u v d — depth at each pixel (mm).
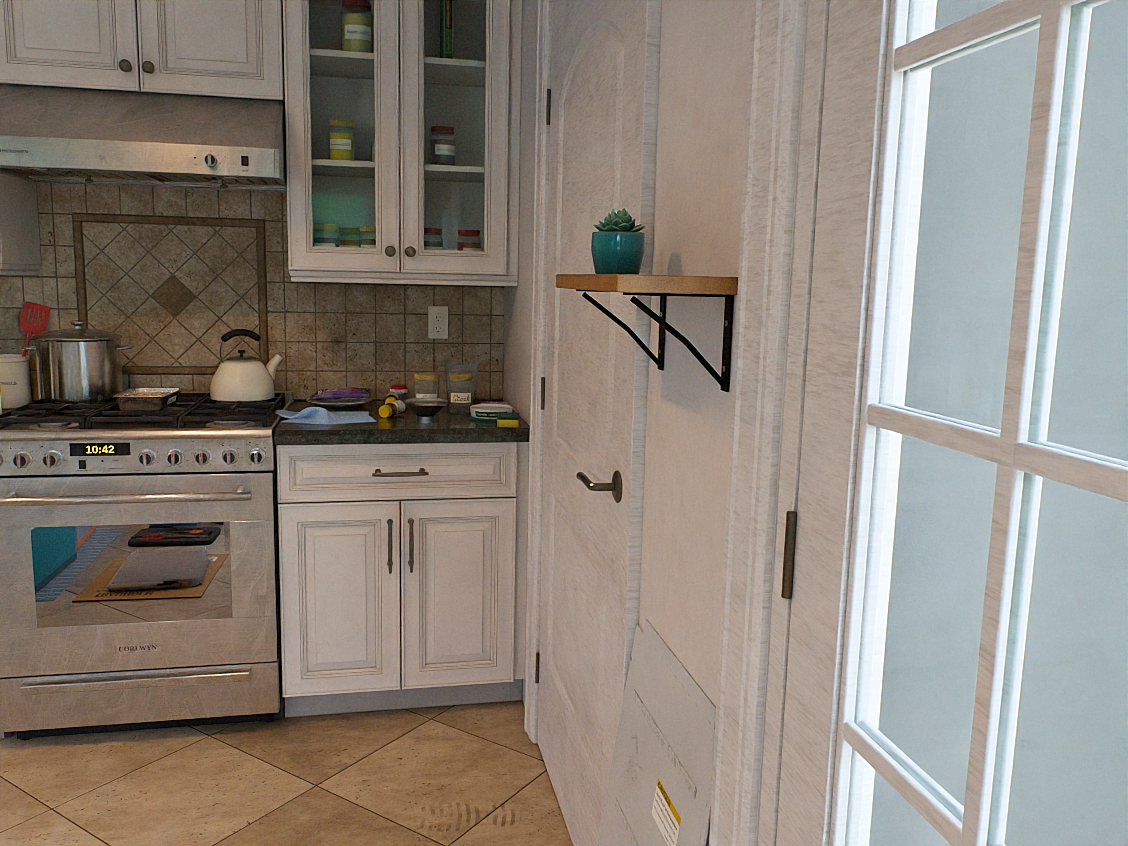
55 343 2695
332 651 2704
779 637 1054
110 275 2992
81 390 2730
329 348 3169
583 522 2039
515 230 2923
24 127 2458
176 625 2565
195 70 2648
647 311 1162
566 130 2194
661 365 1463
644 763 1482
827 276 942
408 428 2649
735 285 1127
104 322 3010
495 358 3294
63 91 2576
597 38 1911
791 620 1030
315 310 3143
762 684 1092
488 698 2908
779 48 1001
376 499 2659
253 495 2553
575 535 2146
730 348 1185
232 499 2476
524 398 2848
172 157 2519
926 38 784
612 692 1797
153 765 2498
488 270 2906
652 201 1507
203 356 3089
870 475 893
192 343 3075
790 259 1016
